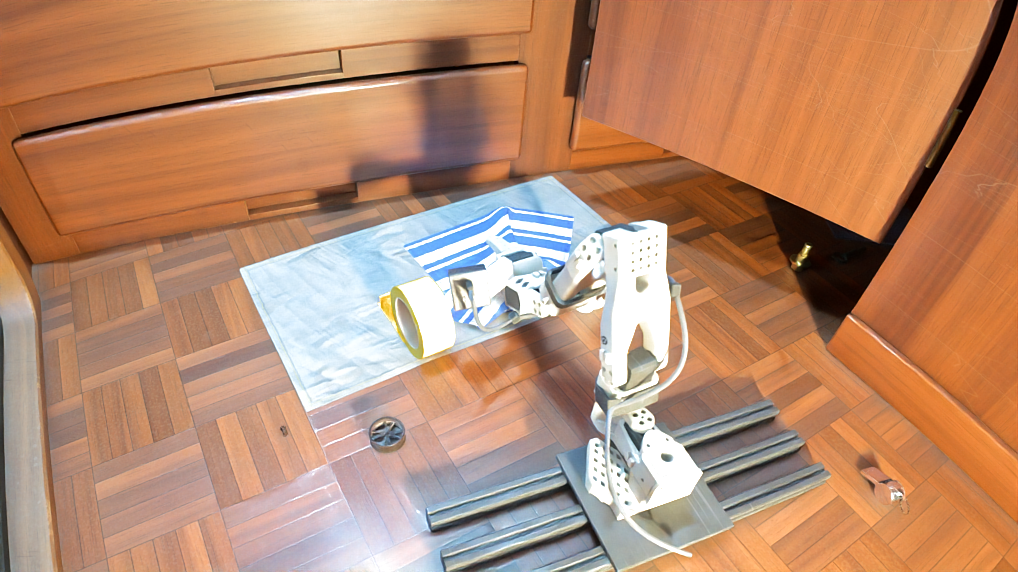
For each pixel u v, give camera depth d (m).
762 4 0.607
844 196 0.672
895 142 0.598
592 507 0.568
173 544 0.552
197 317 0.760
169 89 0.722
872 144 0.616
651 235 0.462
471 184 0.996
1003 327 0.553
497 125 0.905
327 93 0.782
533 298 0.617
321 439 0.640
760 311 0.808
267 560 0.547
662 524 0.558
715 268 0.868
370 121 0.833
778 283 0.851
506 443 0.645
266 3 0.671
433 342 0.673
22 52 0.604
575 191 0.994
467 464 0.626
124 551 0.543
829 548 0.572
